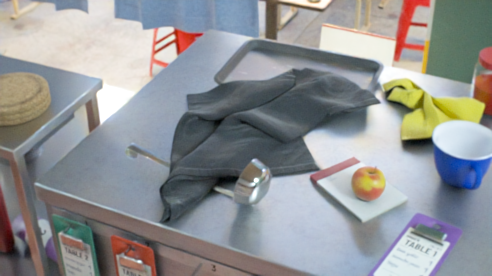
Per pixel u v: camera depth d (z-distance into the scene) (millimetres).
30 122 1368
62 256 1382
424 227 1190
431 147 1400
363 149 1395
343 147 1400
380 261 1138
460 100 1462
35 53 4699
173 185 1287
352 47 2226
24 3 5380
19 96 1378
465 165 1235
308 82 1523
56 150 2060
